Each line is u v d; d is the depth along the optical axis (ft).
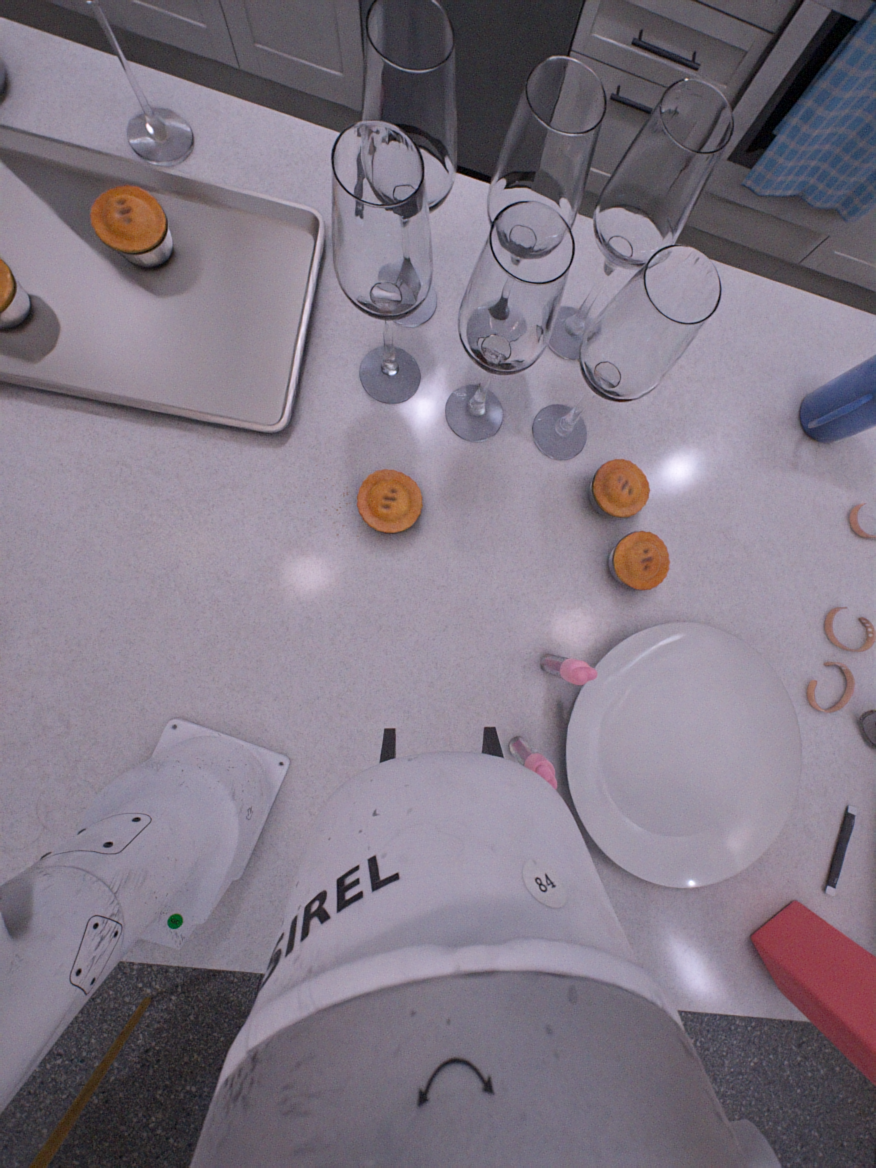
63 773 1.203
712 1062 4.451
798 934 1.388
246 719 1.283
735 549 1.569
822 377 1.682
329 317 1.412
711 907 1.452
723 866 1.397
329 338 1.407
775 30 3.115
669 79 3.483
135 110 1.370
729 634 1.452
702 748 1.468
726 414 1.606
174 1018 3.774
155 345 1.320
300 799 1.288
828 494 1.646
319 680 1.322
